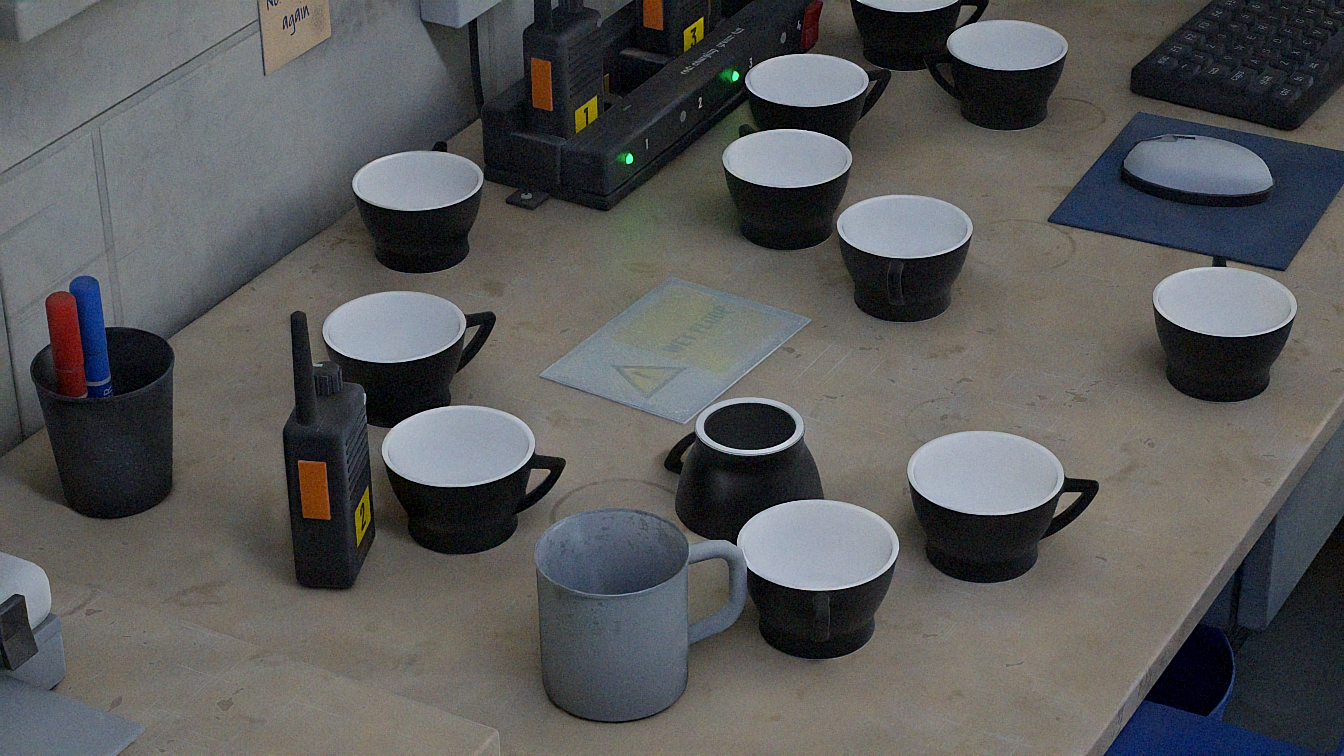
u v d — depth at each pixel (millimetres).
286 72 2040
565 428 1856
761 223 2042
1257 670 2863
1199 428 1846
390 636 1668
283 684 1564
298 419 1657
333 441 1654
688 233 2075
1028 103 2192
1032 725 1591
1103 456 1820
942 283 1948
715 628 1632
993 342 1940
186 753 1515
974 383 1896
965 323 1962
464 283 2018
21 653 1508
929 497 1681
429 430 1770
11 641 1502
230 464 1825
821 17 2388
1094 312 1972
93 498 1765
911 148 2184
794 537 1683
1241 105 2210
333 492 1671
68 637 1603
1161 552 1730
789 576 1684
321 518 1680
